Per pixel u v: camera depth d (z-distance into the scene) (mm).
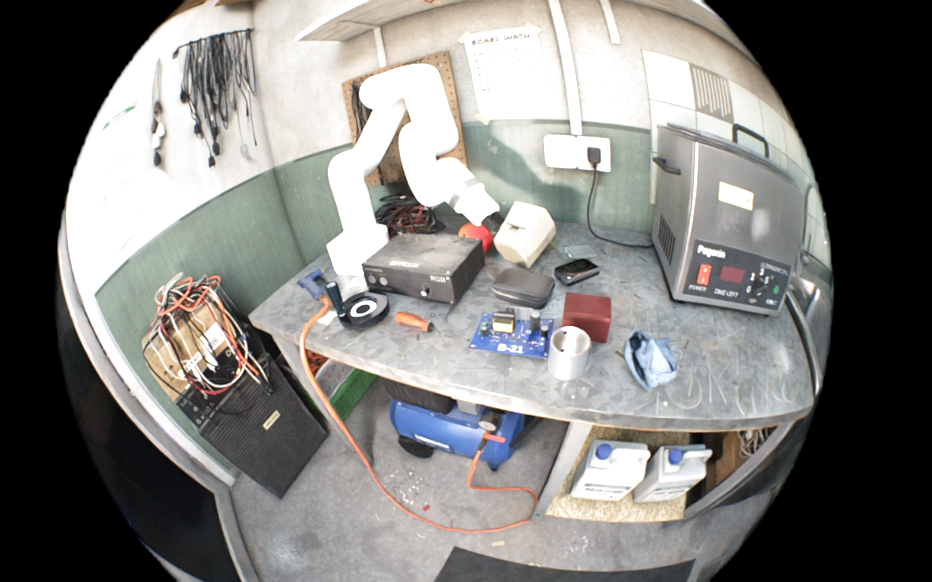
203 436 653
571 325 419
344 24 521
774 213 219
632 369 334
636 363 363
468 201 560
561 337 395
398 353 471
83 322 316
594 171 627
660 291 479
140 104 377
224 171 913
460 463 1086
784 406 161
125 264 546
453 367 430
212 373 732
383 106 508
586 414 332
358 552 764
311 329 558
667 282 497
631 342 381
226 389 749
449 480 1026
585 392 349
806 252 303
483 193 575
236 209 1018
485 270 638
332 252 716
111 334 484
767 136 273
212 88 695
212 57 589
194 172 777
